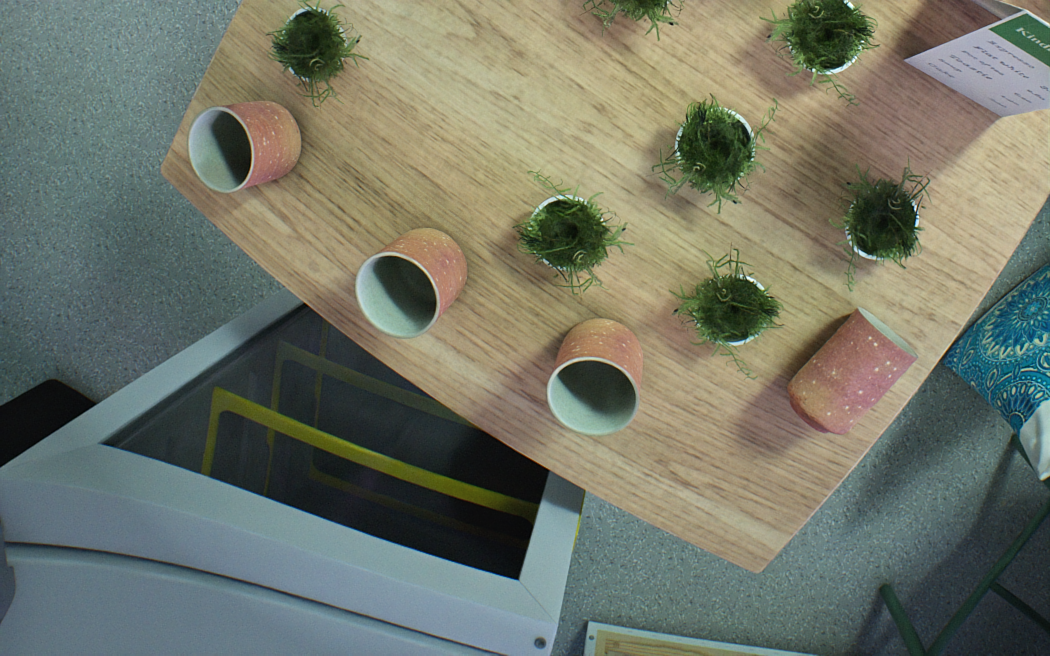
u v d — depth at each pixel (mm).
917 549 1300
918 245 614
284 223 613
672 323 610
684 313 581
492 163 617
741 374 607
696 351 608
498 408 604
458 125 619
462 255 596
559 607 501
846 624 1289
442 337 608
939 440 1316
